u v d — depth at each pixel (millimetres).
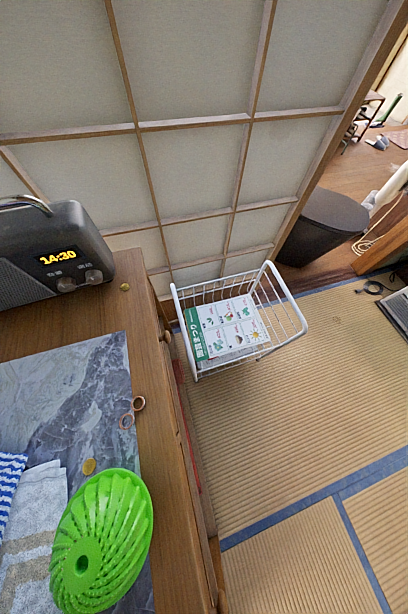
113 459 288
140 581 234
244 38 291
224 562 743
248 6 267
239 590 712
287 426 966
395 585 734
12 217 292
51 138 304
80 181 388
